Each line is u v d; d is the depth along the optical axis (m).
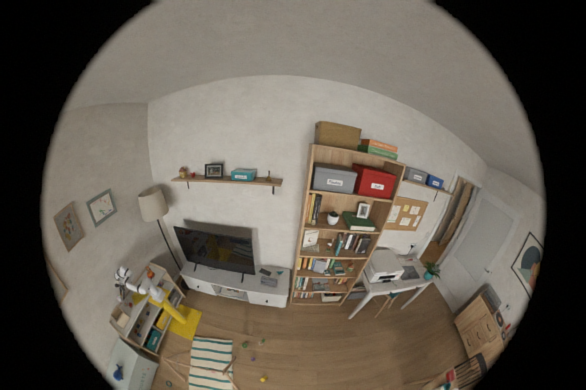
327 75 0.777
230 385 0.676
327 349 1.190
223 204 1.400
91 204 0.437
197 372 0.691
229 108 0.978
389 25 0.150
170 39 0.178
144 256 1.146
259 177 1.252
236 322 1.408
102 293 0.417
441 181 0.982
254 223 1.493
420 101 0.672
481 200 1.067
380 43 0.282
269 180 1.163
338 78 0.793
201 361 0.830
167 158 1.158
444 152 1.012
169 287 1.268
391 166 1.021
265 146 1.139
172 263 1.681
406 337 1.139
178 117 0.970
